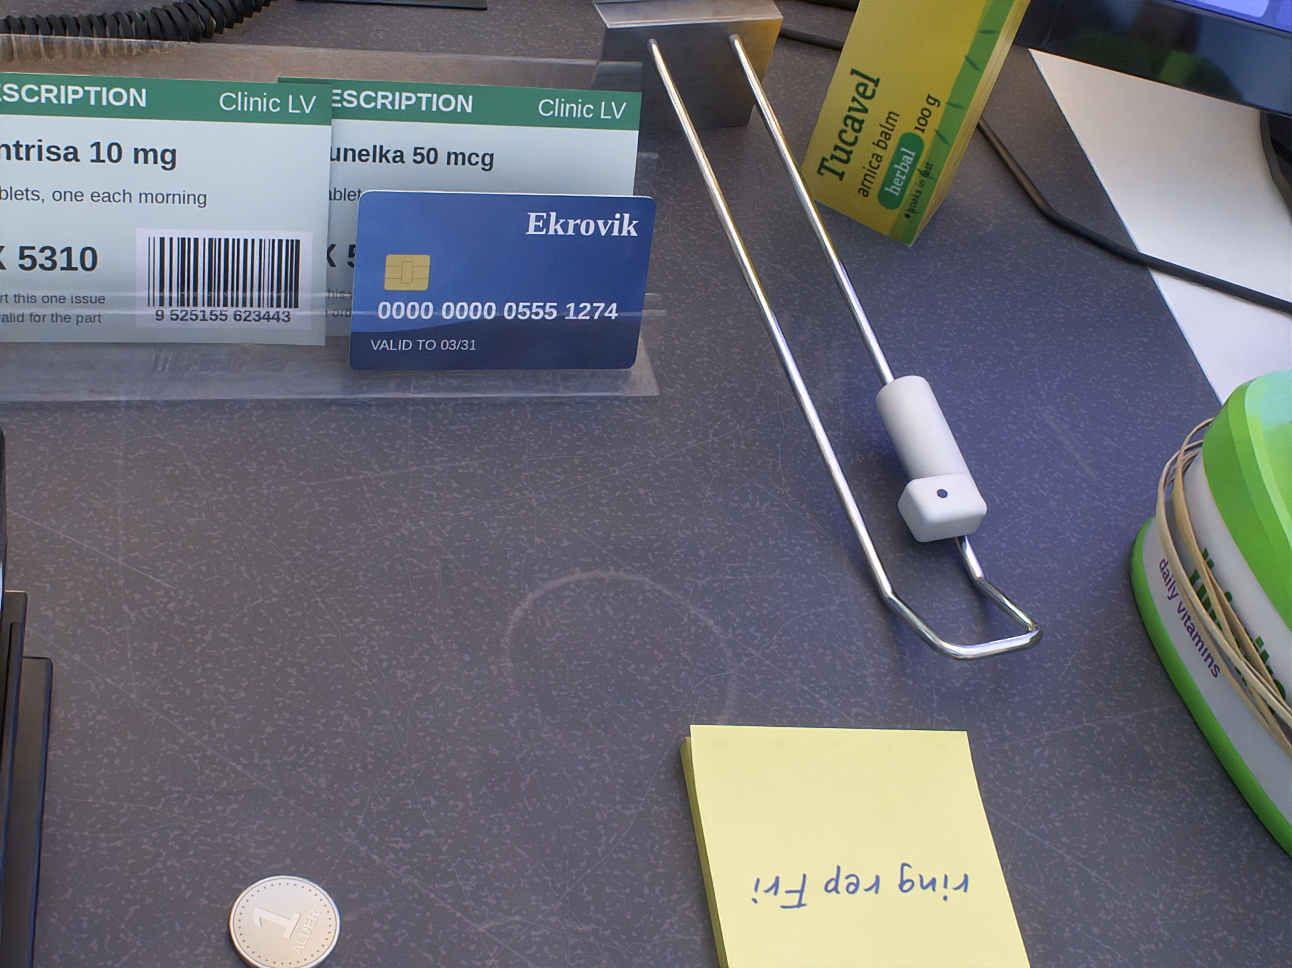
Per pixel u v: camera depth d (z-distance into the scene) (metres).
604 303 0.587
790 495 0.586
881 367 0.606
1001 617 0.572
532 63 0.697
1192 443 0.588
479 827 0.488
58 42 0.632
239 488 0.543
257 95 0.550
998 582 0.581
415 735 0.502
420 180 0.574
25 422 0.542
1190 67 0.672
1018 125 0.736
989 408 0.630
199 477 0.542
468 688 0.515
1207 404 0.654
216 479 0.543
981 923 0.494
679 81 0.671
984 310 0.661
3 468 0.420
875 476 0.599
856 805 0.509
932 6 0.615
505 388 0.589
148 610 0.510
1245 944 0.515
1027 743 0.543
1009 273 0.677
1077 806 0.533
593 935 0.476
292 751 0.491
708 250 0.651
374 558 0.537
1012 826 0.524
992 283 0.671
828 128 0.660
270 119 0.553
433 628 0.525
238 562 0.526
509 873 0.482
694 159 0.632
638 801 0.503
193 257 0.560
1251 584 0.533
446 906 0.472
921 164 0.652
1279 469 0.530
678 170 0.675
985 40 0.615
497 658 0.523
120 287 0.558
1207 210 0.726
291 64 0.668
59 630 0.500
